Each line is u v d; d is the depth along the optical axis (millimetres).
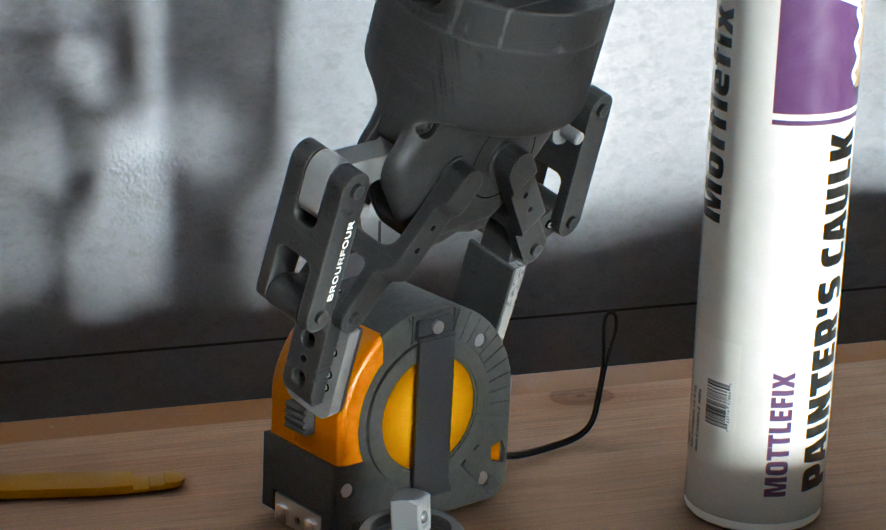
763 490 832
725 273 815
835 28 781
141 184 1062
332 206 735
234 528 833
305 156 739
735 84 794
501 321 851
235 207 1080
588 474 887
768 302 810
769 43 782
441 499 844
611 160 1132
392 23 743
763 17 781
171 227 1073
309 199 741
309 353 784
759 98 789
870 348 1027
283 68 1066
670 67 1126
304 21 1062
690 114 1137
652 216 1148
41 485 853
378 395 808
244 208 1081
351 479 813
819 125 791
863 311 1204
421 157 755
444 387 824
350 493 814
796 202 798
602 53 1112
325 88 1075
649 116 1131
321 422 811
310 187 740
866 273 1197
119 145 1053
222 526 834
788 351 816
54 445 899
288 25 1060
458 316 824
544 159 840
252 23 1055
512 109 740
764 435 825
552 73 738
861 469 898
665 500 866
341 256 749
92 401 1089
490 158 786
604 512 854
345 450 807
